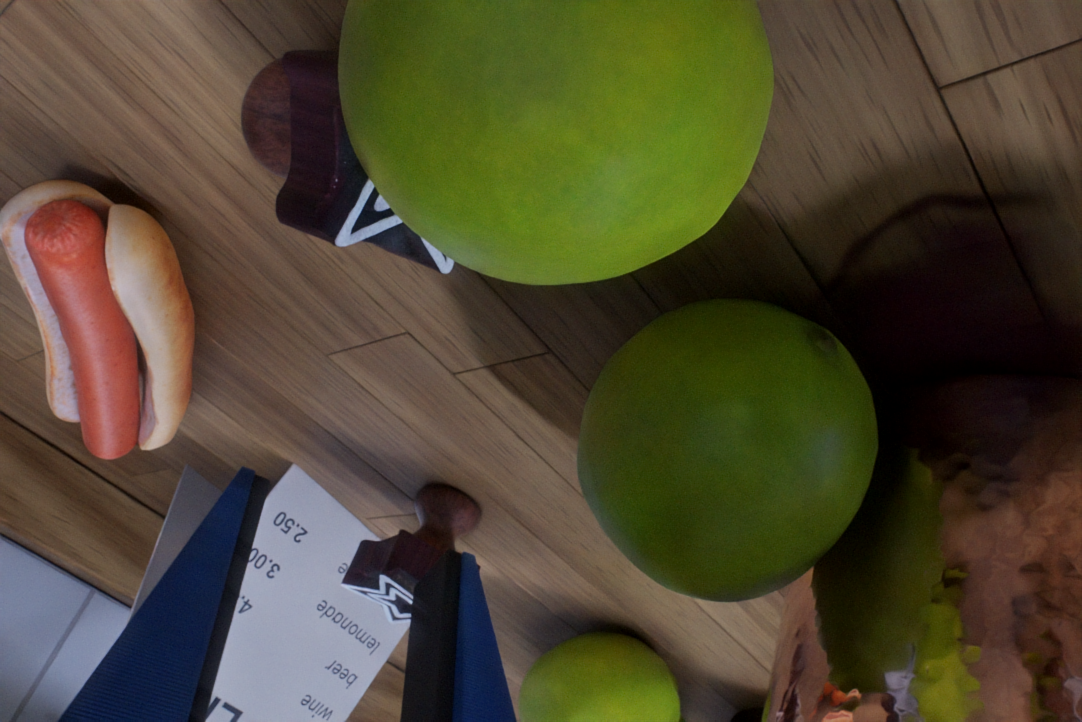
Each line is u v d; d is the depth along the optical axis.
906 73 0.170
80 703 0.075
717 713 0.486
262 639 0.398
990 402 0.217
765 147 0.193
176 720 0.079
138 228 0.255
